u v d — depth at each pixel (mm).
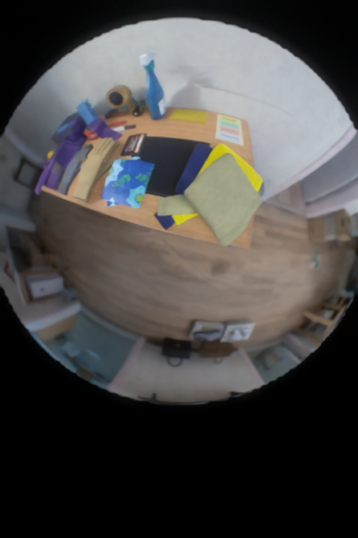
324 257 774
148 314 826
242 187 252
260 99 239
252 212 258
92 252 992
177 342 674
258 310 761
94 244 1013
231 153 256
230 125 339
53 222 1108
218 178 239
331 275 641
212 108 363
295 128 263
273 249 914
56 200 1194
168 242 994
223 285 874
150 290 892
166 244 991
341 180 361
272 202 1030
